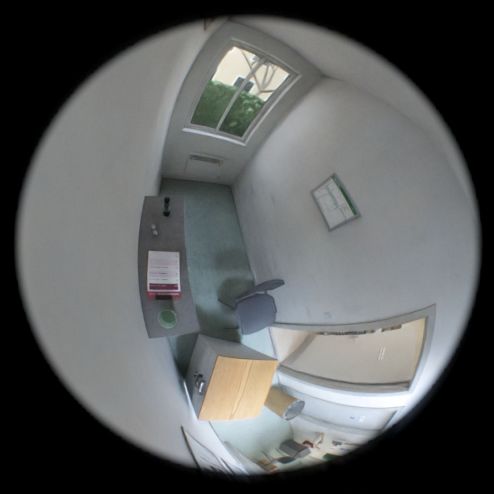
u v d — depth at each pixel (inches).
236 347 47.68
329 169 38.12
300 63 16.45
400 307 18.53
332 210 39.56
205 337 49.83
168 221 33.76
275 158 60.42
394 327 40.35
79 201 4.44
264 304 57.47
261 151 69.25
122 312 11.95
